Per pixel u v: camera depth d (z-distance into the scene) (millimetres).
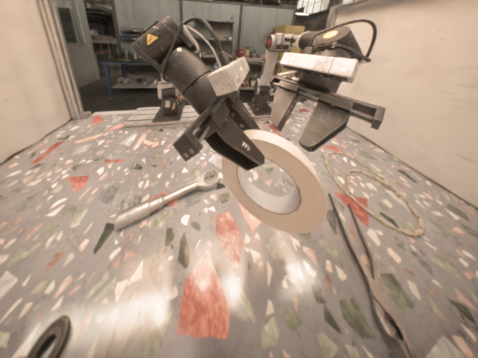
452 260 240
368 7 538
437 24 380
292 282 211
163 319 179
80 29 2801
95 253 229
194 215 284
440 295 206
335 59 152
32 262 217
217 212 291
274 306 191
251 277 213
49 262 218
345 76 139
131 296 193
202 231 261
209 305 189
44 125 475
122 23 2574
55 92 508
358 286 210
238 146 126
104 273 211
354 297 201
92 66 3059
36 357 152
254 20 2885
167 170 376
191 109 632
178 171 374
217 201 310
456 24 349
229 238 254
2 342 161
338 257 237
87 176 350
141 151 432
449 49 358
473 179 326
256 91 627
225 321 179
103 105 2101
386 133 485
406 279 218
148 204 281
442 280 219
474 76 324
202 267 220
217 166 394
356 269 226
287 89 213
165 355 159
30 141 434
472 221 296
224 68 107
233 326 176
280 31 2720
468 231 279
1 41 371
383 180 372
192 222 273
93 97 2341
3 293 191
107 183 336
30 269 211
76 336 166
